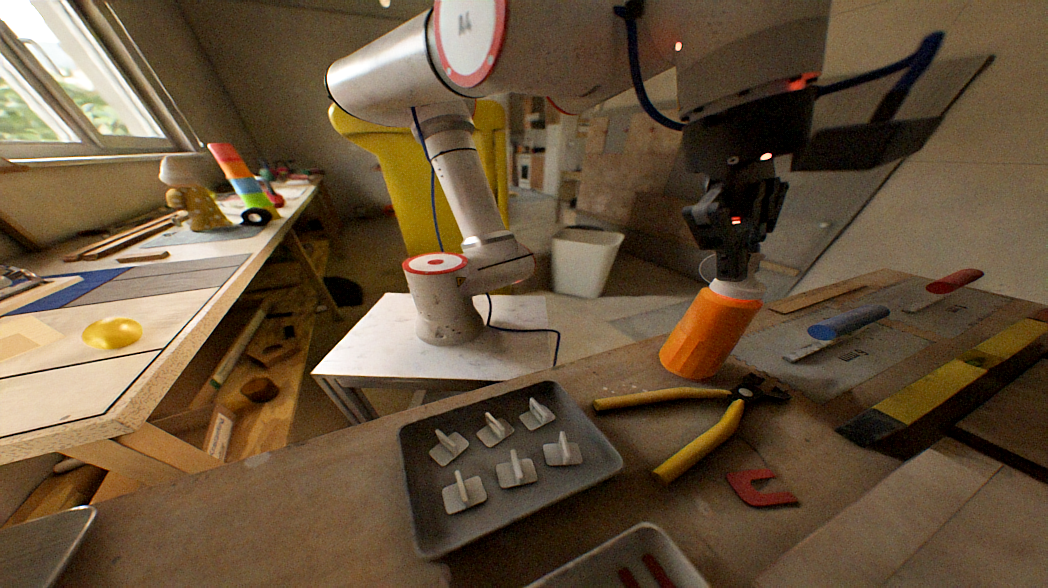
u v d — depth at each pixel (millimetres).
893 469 246
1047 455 242
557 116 5098
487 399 297
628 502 226
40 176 960
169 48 2089
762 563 193
